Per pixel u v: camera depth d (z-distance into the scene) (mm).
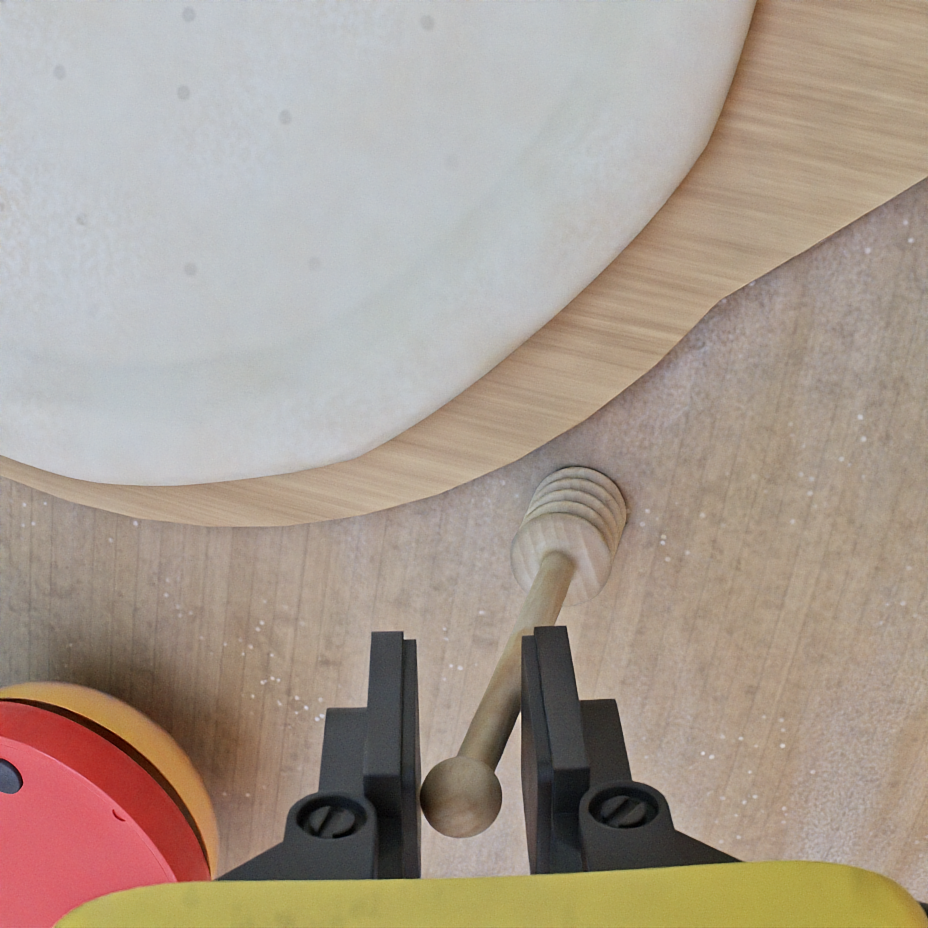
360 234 279
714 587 294
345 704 327
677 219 267
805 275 272
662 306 272
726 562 292
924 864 298
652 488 292
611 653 305
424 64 267
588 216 252
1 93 296
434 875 335
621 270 273
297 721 332
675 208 266
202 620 332
